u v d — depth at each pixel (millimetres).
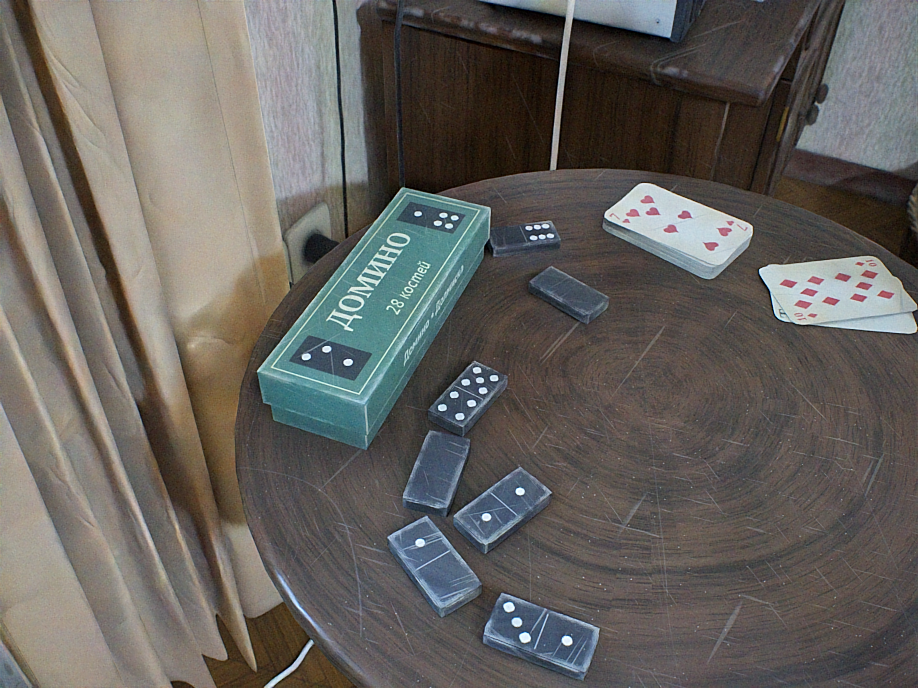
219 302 661
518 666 395
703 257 591
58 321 519
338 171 1087
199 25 548
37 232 488
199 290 640
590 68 890
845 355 541
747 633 407
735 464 479
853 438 493
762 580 427
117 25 493
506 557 436
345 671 399
